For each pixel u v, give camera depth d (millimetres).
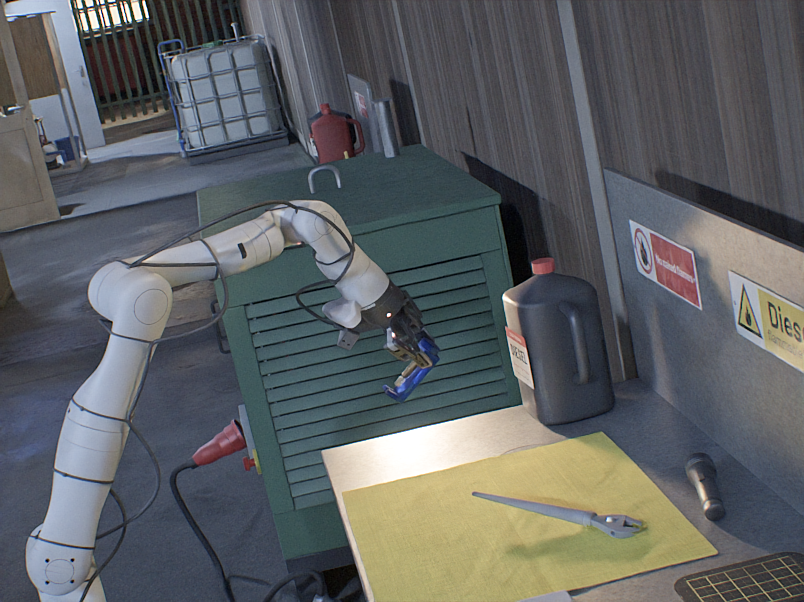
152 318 1858
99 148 16480
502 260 3452
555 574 1829
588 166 2992
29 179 11193
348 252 2073
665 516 1939
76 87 16391
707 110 2199
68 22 16211
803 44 1781
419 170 3981
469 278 3455
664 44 2312
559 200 3336
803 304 1680
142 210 10950
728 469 2056
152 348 1868
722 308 1983
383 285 2117
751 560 1757
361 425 3533
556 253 3529
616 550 1865
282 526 3535
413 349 2177
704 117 2216
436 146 5030
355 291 2103
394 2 5146
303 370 3454
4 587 4101
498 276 3460
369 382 3489
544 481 2147
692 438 2201
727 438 2102
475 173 4365
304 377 3449
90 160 15360
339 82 7969
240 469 4727
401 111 5718
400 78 5499
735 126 2097
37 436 5546
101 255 9324
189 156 13101
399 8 5095
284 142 13198
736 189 2152
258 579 3830
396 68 5560
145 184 12449
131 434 5340
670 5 2248
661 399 2401
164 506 4518
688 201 2038
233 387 5700
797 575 1694
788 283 1712
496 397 3546
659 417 2320
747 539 1822
